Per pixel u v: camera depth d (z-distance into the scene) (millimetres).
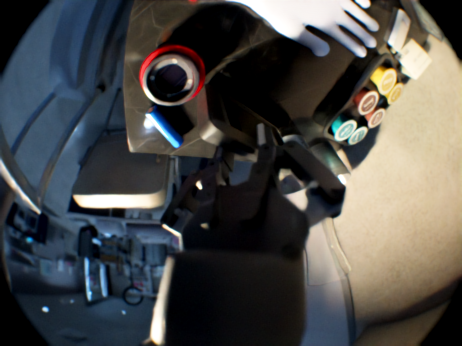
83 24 189
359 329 158
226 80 158
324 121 236
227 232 83
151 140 208
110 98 819
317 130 257
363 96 155
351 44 105
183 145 233
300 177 107
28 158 715
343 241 306
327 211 71
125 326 1634
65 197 1635
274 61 143
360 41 105
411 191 163
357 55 119
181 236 95
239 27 106
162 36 98
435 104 83
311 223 73
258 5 74
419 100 122
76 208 724
